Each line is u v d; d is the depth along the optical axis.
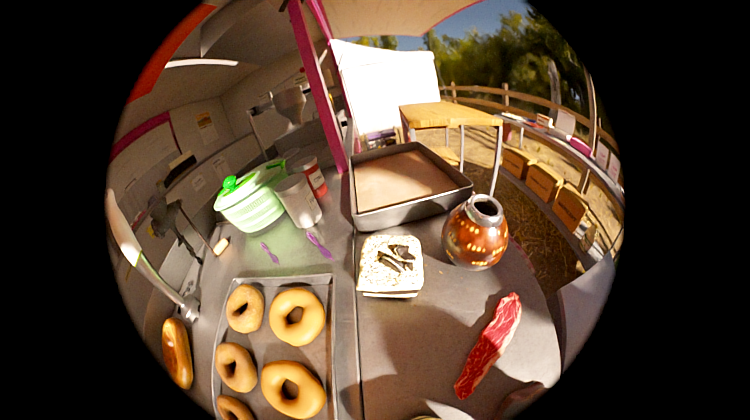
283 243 0.315
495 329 0.101
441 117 0.630
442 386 0.077
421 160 0.427
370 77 3.705
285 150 0.863
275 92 1.563
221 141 1.532
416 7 0.516
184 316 0.132
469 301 0.149
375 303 0.184
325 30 0.899
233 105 1.518
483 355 0.083
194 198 0.866
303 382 0.089
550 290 0.507
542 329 0.064
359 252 0.257
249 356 0.115
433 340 0.127
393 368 0.112
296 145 0.853
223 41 0.269
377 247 0.205
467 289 0.162
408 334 0.142
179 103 0.633
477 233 0.142
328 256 0.260
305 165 0.366
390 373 0.108
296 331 0.142
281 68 1.374
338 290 0.210
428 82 3.780
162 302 0.124
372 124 4.600
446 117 0.619
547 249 0.752
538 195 0.970
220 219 0.459
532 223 1.015
